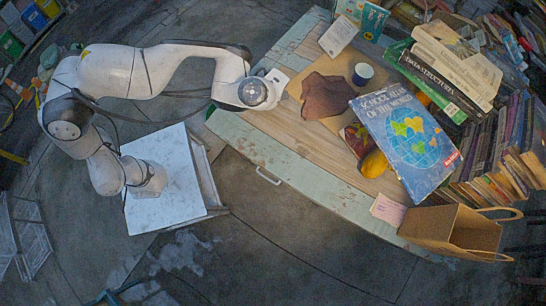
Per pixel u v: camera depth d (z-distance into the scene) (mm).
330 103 773
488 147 378
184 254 953
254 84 457
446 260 475
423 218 469
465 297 684
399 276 856
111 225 991
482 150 393
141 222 700
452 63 344
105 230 968
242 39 1755
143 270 872
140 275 852
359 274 891
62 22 2333
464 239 420
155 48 367
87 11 2351
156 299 785
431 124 464
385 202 602
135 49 336
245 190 1155
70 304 606
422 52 384
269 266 938
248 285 880
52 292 604
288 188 1160
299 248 988
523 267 645
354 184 644
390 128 448
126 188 759
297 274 913
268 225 1056
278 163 686
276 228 1047
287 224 1057
